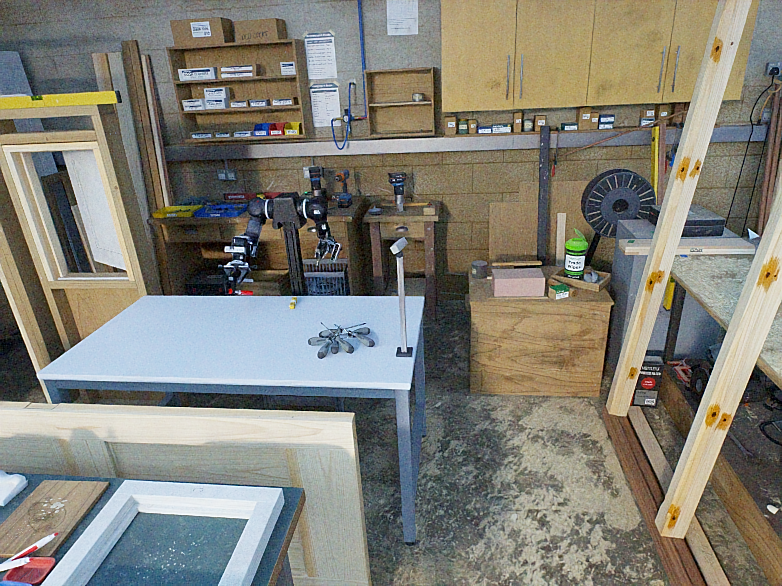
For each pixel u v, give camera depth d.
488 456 2.564
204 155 3.943
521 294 2.815
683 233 2.719
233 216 3.614
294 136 3.685
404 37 3.542
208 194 4.173
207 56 3.735
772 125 3.384
